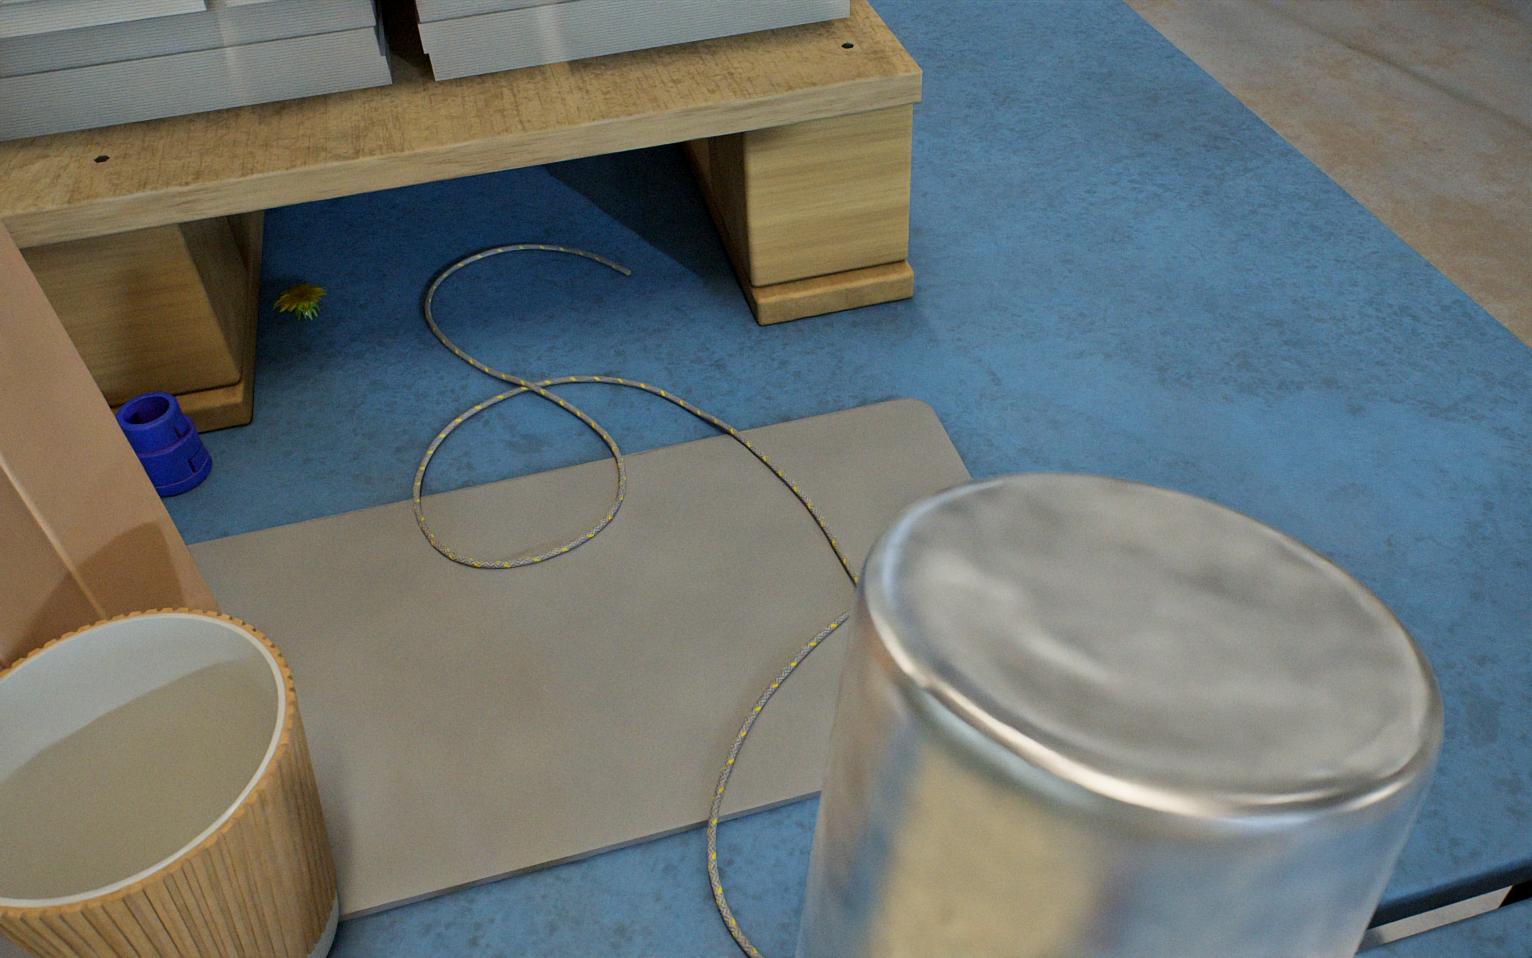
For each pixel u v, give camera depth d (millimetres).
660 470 608
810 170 653
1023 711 185
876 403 640
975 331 688
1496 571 550
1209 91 884
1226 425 625
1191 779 175
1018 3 1002
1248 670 205
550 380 663
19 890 383
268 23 596
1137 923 180
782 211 664
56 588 430
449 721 503
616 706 506
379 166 578
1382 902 441
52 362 434
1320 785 177
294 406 658
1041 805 177
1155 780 174
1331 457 606
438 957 435
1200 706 195
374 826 469
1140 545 235
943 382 657
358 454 629
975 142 841
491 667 522
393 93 621
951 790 187
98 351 610
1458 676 509
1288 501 585
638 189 809
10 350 412
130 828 433
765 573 556
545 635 534
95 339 605
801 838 465
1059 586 221
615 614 542
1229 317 690
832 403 647
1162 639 210
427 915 447
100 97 596
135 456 479
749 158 639
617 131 599
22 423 418
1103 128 850
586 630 536
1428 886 444
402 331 704
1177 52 930
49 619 422
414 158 580
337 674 522
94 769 416
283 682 380
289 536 582
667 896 449
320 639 536
